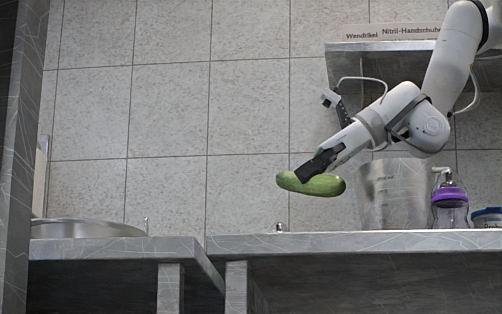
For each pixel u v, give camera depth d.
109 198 2.456
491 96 2.430
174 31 2.542
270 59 2.501
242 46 2.516
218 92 2.493
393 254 1.698
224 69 2.506
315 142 2.442
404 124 1.993
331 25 2.508
